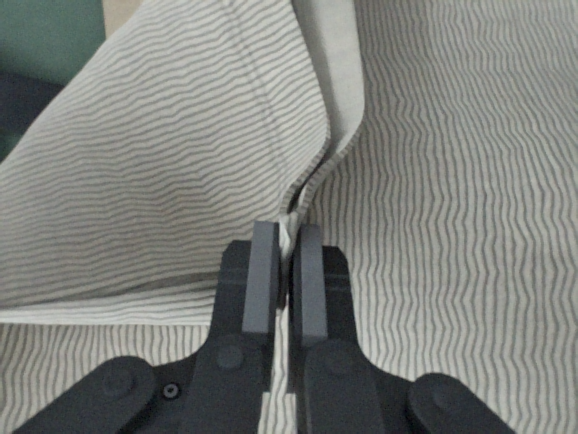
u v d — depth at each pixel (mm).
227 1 138
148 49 140
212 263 121
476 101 151
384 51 162
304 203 103
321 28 142
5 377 131
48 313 98
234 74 140
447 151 140
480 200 133
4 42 166
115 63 140
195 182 138
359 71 137
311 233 111
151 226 123
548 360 120
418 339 131
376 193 136
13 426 128
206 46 140
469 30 167
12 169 126
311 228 113
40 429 69
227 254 109
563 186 132
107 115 136
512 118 146
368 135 142
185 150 139
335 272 107
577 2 172
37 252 107
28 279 100
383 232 135
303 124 137
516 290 125
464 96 152
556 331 120
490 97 152
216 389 77
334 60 141
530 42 165
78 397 74
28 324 137
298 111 138
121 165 132
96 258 109
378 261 134
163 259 115
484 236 130
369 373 81
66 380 132
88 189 124
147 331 136
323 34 142
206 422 72
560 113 147
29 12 170
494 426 75
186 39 140
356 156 139
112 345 135
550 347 120
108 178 128
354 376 80
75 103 137
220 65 140
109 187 127
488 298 127
